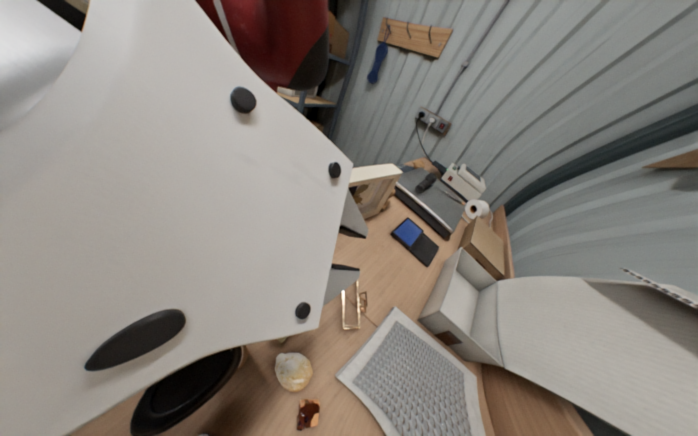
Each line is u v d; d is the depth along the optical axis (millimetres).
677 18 588
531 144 729
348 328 297
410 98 1035
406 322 327
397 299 371
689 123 590
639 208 446
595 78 636
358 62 1113
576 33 635
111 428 171
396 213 575
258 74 307
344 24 1048
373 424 206
